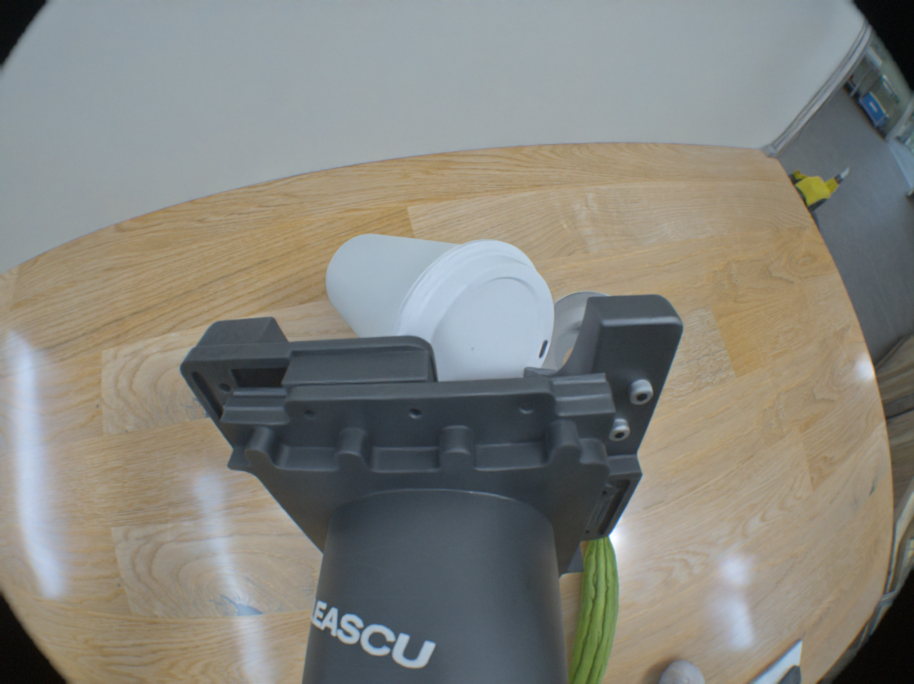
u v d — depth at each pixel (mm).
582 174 487
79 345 343
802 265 496
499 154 482
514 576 68
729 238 487
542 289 187
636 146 523
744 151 570
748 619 314
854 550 345
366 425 75
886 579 341
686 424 388
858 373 445
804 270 494
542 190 469
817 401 418
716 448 382
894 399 929
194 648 261
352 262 226
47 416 310
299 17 261
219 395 89
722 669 291
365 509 79
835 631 294
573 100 428
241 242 405
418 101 387
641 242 461
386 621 59
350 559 71
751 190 534
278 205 425
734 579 332
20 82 158
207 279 386
